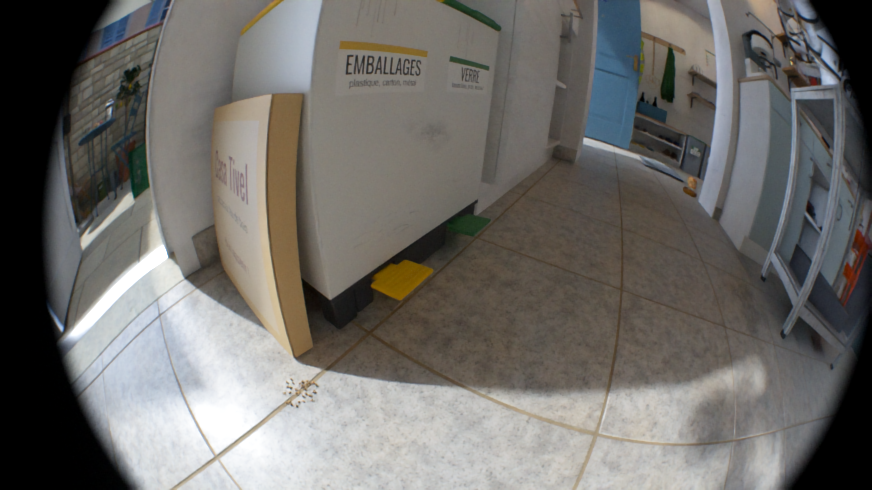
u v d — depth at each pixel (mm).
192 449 83
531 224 721
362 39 232
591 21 1044
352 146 286
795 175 295
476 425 264
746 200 723
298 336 296
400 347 356
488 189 747
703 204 1244
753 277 566
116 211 418
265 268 255
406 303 433
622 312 447
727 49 611
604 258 609
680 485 109
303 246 310
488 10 495
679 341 369
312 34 183
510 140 631
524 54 545
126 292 192
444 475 202
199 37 191
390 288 371
